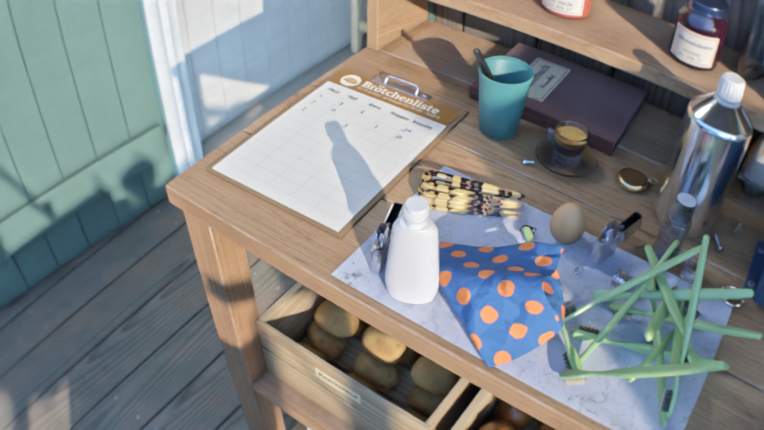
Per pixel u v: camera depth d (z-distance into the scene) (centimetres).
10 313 178.5
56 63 156.8
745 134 68.0
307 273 75.3
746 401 62.1
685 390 63.4
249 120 247.2
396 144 90.9
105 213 196.3
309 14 256.7
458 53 109.9
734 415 61.0
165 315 181.2
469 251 74.6
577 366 64.3
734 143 68.1
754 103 76.0
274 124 93.9
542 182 86.6
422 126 94.0
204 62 221.0
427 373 107.4
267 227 79.8
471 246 76.3
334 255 76.8
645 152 92.0
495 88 86.2
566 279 74.5
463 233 79.5
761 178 81.9
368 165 87.6
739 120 67.8
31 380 162.5
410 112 96.4
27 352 169.1
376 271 74.4
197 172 87.0
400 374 117.6
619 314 66.5
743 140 68.1
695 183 73.6
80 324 177.3
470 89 99.0
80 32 158.0
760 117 74.0
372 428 106.0
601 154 91.2
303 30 258.4
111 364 168.3
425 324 69.8
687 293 66.0
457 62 107.8
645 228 80.7
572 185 86.3
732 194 86.0
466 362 66.7
